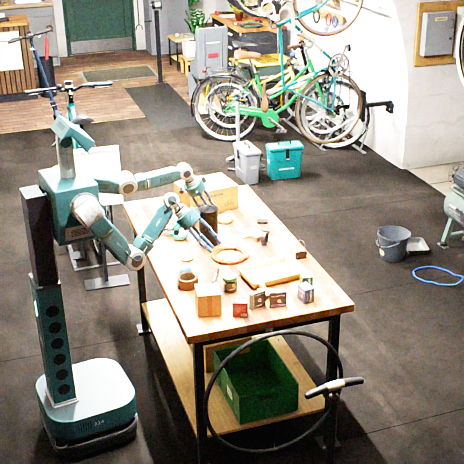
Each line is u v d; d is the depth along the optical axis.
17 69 9.085
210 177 4.270
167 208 3.341
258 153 6.588
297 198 6.418
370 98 7.347
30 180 6.892
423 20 6.340
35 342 4.536
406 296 4.945
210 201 3.903
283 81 6.516
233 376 3.858
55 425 3.515
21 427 3.842
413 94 6.676
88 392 3.685
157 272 3.574
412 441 3.701
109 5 11.313
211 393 3.746
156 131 8.093
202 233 3.758
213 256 3.675
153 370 4.268
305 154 7.379
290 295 3.364
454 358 4.316
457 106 6.885
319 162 7.177
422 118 6.817
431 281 5.092
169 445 3.710
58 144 3.147
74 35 11.324
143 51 11.605
